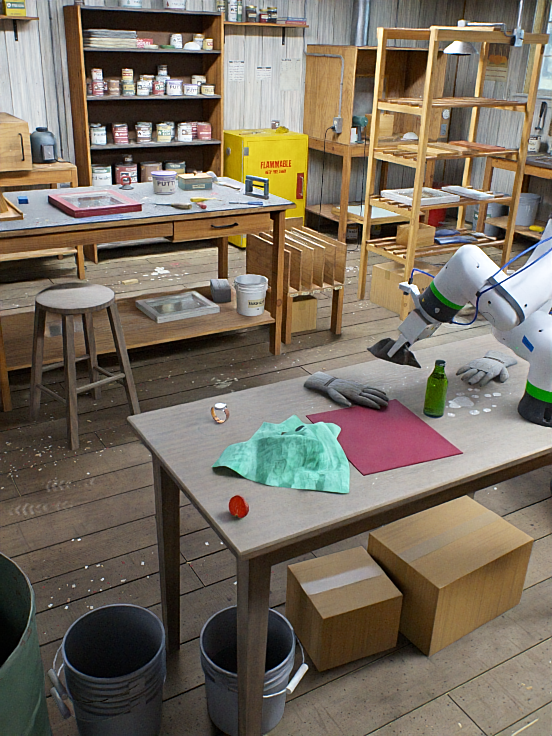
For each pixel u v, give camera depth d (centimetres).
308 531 147.4
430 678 209.5
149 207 359.2
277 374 392.9
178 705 198.4
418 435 182.9
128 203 350.0
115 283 523.8
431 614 210.9
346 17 634.9
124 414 346.8
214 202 374.4
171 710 196.9
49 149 497.2
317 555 257.3
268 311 459.9
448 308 182.6
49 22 518.1
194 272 553.6
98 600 233.8
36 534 262.9
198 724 193.2
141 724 179.6
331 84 601.4
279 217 383.1
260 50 606.0
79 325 389.5
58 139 550.5
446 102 443.4
